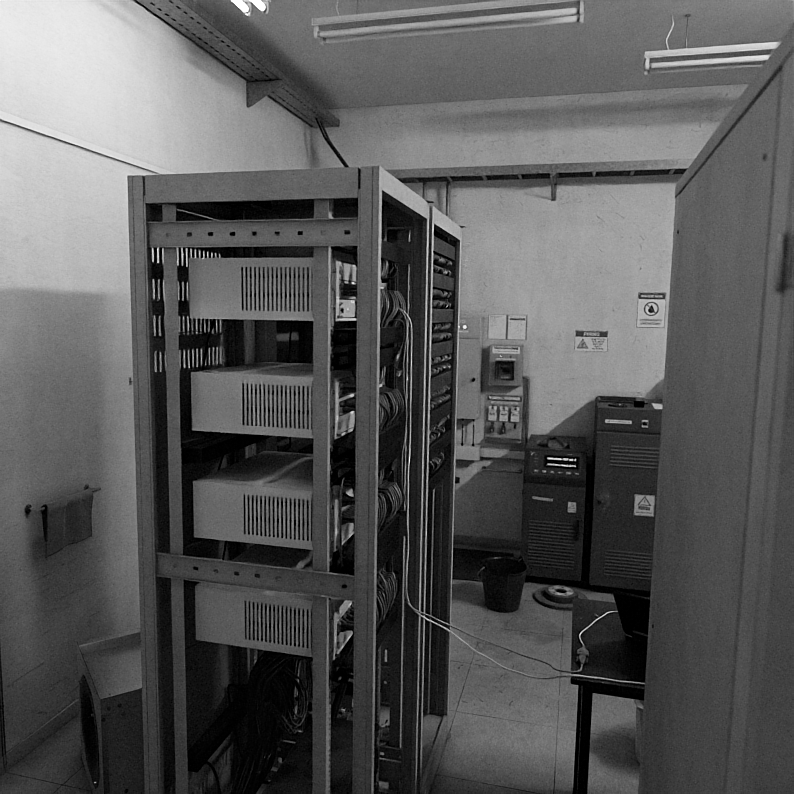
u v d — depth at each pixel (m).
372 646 1.726
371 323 1.634
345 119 5.297
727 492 0.920
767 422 0.750
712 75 4.437
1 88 2.518
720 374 1.001
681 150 4.729
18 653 2.721
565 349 5.071
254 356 2.291
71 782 2.623
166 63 3.487
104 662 2.644
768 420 0.747
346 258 2.187
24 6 2.602
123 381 3.273
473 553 5.205
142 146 3.330
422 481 2.203
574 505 4.488
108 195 3.109
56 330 2.838
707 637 1.003
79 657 2.677
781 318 0.717
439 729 2.811
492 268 5.140
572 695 3.286
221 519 1.856
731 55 3.528
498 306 5.160
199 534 1.878
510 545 5.331
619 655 2.140
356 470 1.686
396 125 5.203
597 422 4.421
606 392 5.031
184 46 3.634
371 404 1.656
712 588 0.985
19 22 2.583
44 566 2.835
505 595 4.155
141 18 3.278
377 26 3.181
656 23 3.669
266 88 4.275
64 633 2.966
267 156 4.636
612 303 4.953
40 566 2.813
